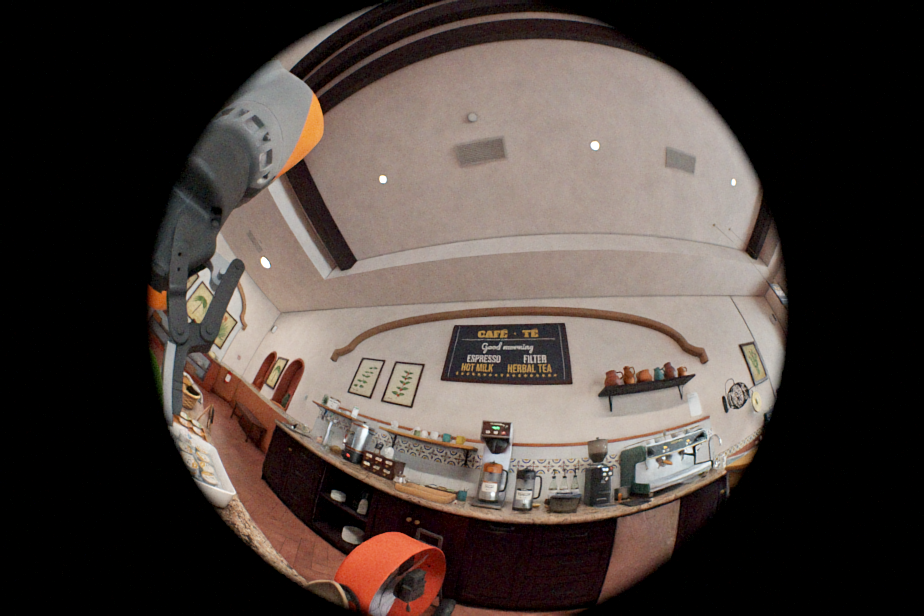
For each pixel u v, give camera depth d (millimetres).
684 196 1522
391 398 2421
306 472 1235
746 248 1298
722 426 874
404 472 1730
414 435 1832
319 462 1320
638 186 1755
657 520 474
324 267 3482
